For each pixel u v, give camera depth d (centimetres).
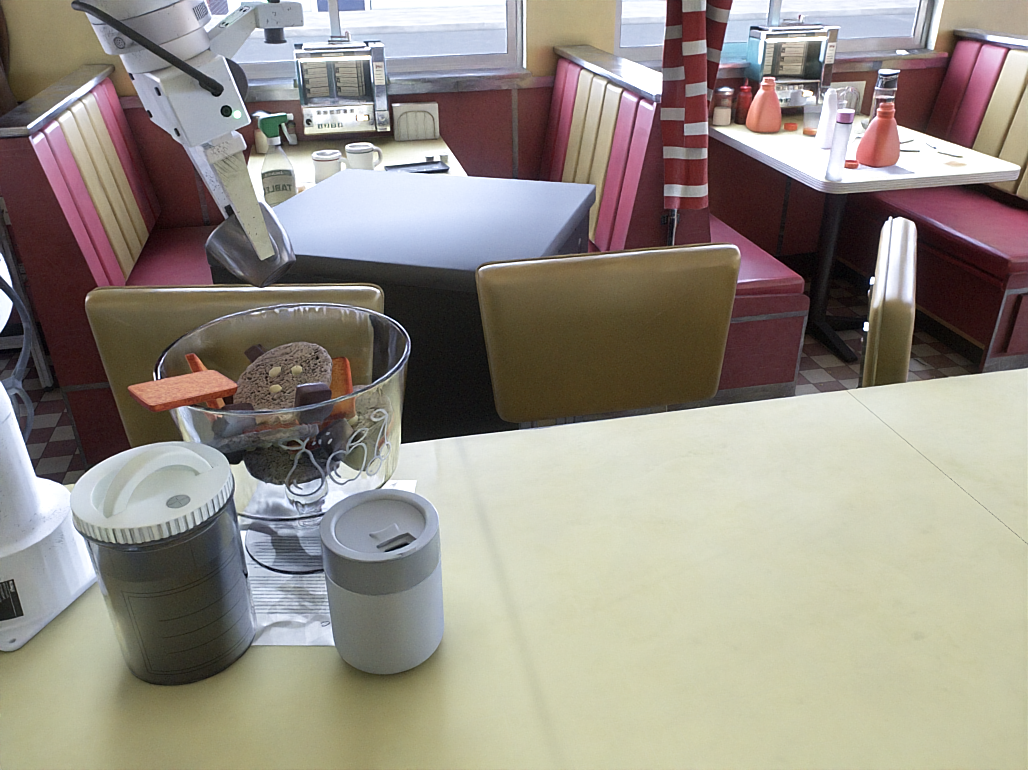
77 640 71.0
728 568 77.7
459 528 83.4
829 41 331.1
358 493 67.8
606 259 136.2
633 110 252.4
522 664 68.0
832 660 67.9
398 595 62.6
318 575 77.6
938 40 357.1
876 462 92.5
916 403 103.7
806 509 85.3
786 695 64.9
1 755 61.1
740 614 72.5
